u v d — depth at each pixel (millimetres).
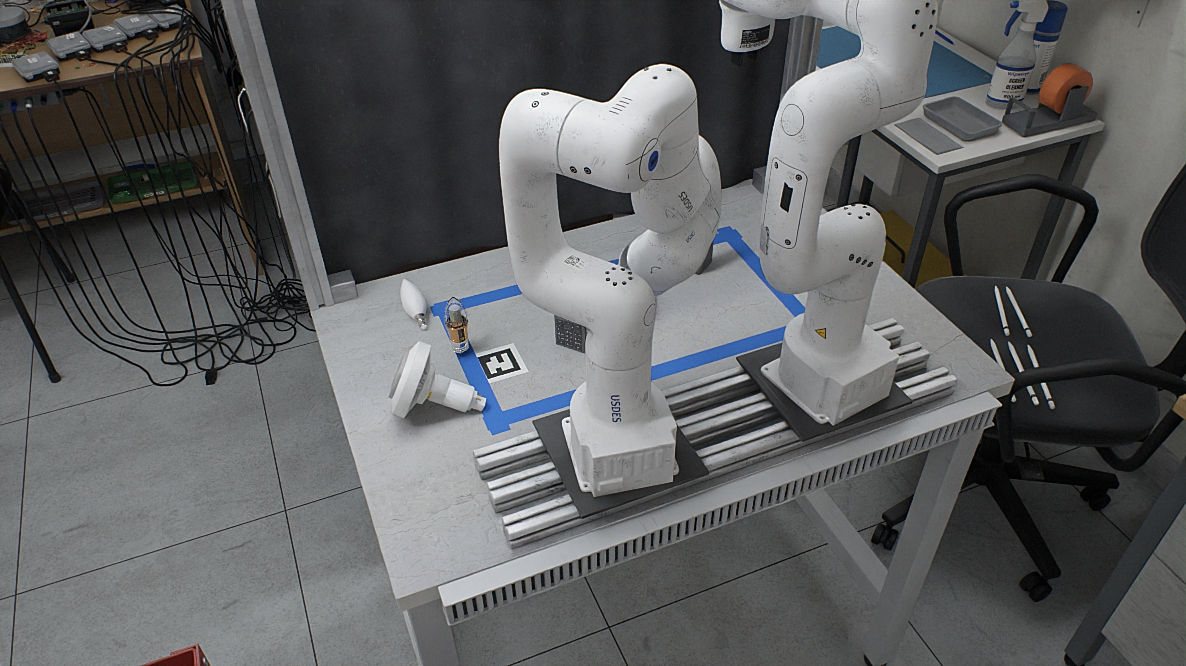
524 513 1134
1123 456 2301
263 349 2647
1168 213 1895
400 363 1265
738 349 1399
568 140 891
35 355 2667
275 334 2717
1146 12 1941
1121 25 2003
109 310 2725
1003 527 2145
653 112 891
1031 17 1987
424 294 1515
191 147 3206
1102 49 2063
